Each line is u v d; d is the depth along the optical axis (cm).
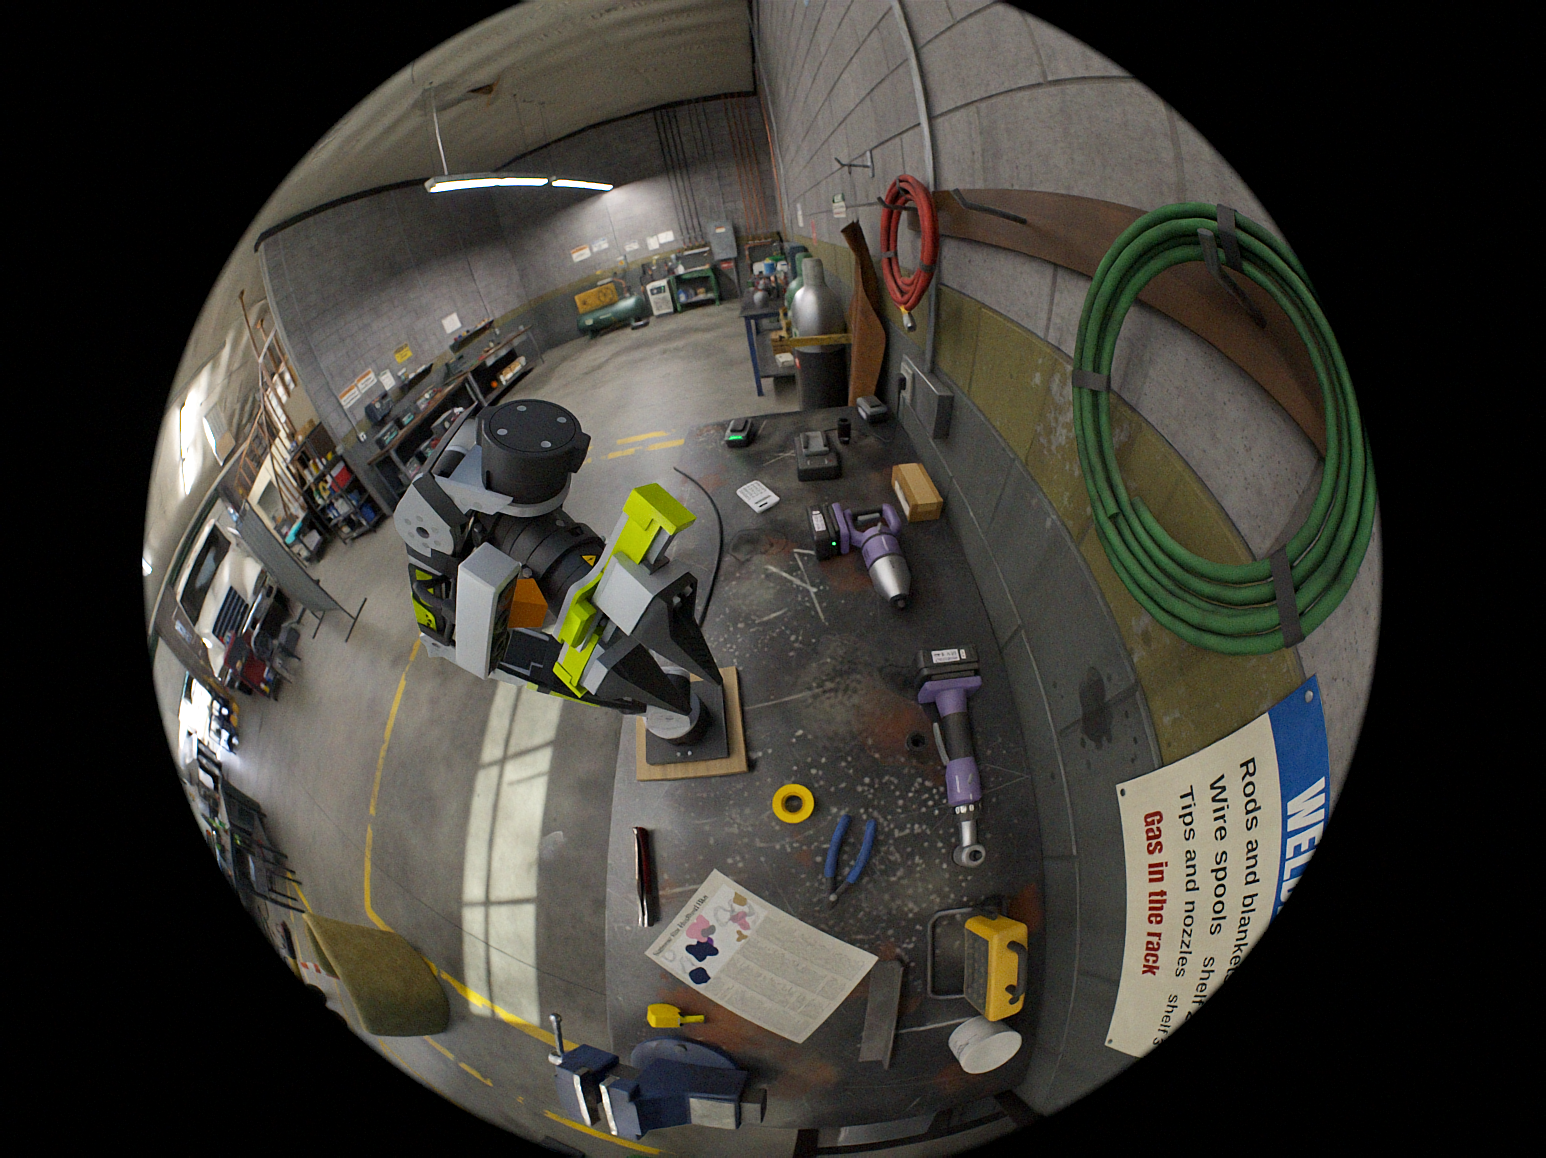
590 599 22.2
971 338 55.3
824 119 80.5
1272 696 7.6
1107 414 22.4
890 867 43.3
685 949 37.6
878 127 48.3
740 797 54.1
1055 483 41.4
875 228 84.9
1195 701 17.2
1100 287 16.7
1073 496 37.8
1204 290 7.9
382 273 226.9
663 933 39.6
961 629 66.5
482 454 17.3
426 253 294.5
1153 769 21.0
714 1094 12.5
